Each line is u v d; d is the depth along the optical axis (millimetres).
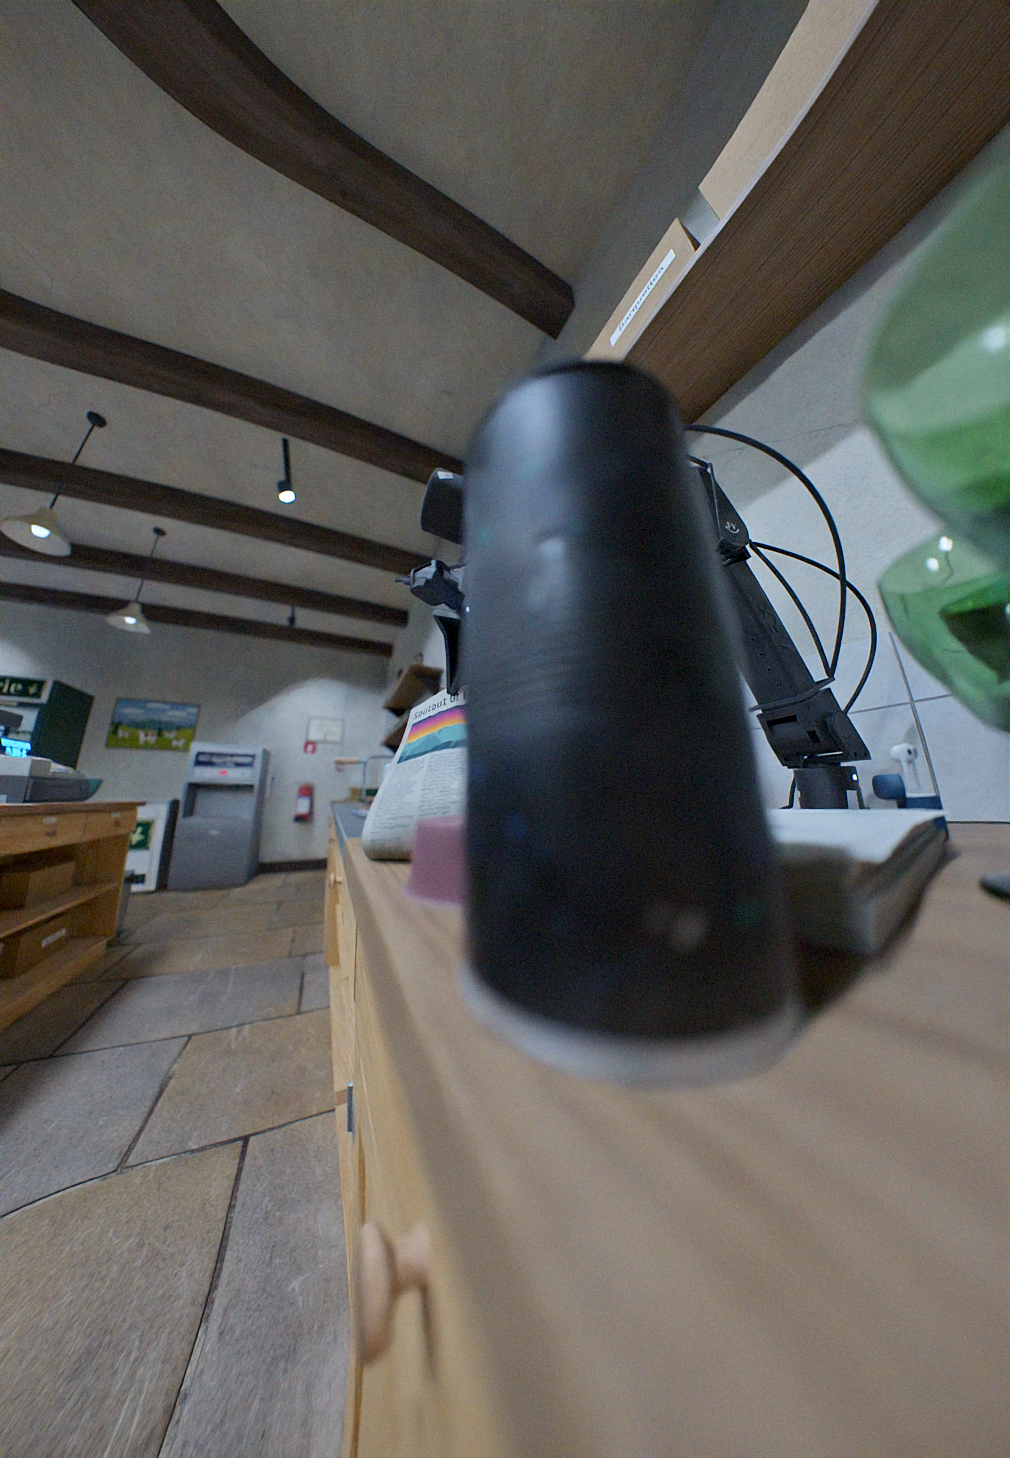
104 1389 401
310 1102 890
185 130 777
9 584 2727
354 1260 101
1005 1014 59
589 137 824
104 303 1106
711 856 66
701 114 677
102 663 3383
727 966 61
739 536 369
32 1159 642
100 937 1624
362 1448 208
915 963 84
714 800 69
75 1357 422
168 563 2686
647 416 99
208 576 2820
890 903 104
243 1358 415
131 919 2180
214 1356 416
